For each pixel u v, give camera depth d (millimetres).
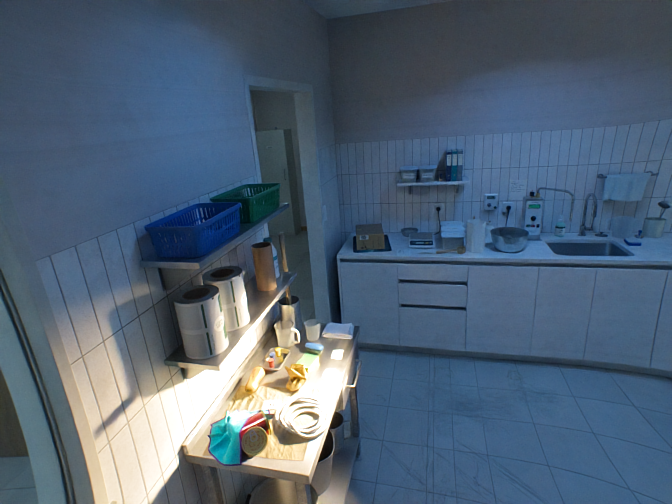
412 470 2198
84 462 974
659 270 2548
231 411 1539
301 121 2803
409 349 3262
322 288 3204
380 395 2799
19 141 826
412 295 3027
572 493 2051
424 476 2157
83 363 971
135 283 1141
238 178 1731
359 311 3191
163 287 1256
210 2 1505
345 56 3153
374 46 3077
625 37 2703
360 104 3242
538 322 2848
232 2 1667
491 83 2957
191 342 1232
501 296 2855
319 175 2934
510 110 2984
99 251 1015
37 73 867
